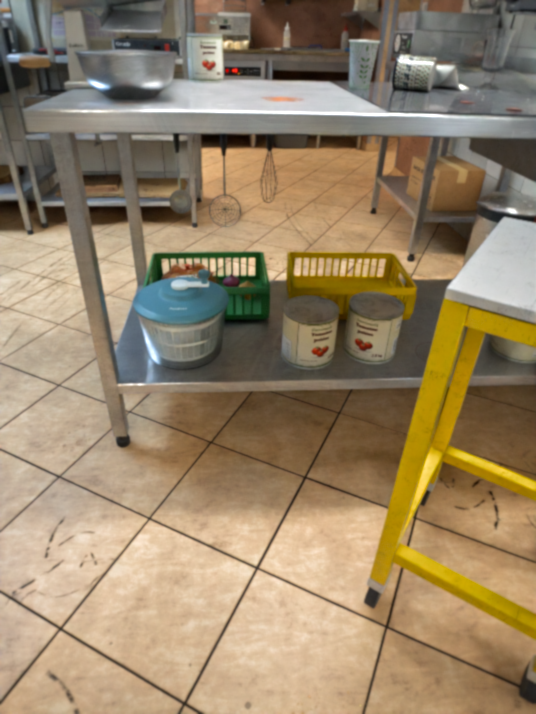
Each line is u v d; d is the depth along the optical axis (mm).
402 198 2718
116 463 1353
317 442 1441
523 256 703
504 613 821
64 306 2099
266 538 1165
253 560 1115
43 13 2744
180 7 2327
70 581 1061
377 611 1022
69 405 1554
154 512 1223
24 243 2690
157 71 959
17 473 1313
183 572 1086
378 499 1270
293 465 1363
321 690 896
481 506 1258
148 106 921
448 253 2711
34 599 1025
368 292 1414
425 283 1832
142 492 1271
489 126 934
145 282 1512
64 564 1095
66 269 2415
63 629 978
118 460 1363
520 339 589
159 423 1498
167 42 2483
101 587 1052
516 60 2308
